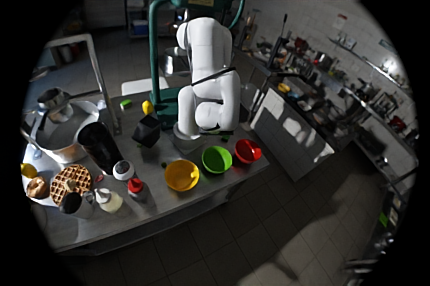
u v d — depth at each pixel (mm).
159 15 4451
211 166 625
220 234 1129
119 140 610
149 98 827
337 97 2720
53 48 1852
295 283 940
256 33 4007
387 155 2073
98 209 419
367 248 1013
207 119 391
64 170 443
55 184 405
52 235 315
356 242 1232
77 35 303
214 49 307
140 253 906
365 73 2089
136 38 3577
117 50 2883
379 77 1898
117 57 2651
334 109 1263
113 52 2789
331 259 1096
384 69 1713
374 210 1557
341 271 1000
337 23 2163
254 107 1883
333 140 1117
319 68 2388
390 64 1668
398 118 1595
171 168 549
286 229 1247
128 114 716
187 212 1012
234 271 960
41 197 368
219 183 592
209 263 970
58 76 1933
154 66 600
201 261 969
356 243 1224
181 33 341
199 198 544
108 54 2695
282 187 1537
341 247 1183
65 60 2170
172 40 3832
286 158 1636
